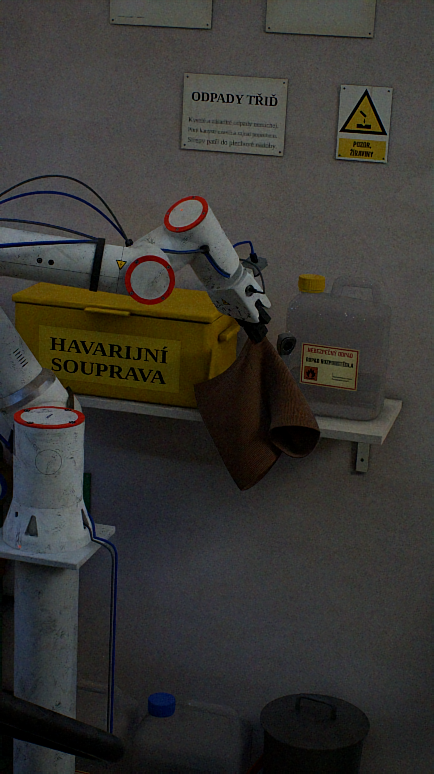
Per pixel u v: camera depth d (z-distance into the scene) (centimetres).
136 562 296.2
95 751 140.1
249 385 244.2
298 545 284.7
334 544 282.4
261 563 288.1
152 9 264.7
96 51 270.2
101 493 294.4
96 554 298.4
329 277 268.7
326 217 265.8
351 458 276.7
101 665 305.1
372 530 279.4
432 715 286.0
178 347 254.7
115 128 273.1
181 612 296.2
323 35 257.3
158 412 257.5
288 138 264.0
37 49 273.5
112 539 296.4
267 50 260.9
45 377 231.0
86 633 304.1
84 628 304.0
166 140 270.8
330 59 258.1
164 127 270.3
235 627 293.5
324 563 284.1
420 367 268.1
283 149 264.5
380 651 285.6
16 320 262.8
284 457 280.7
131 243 224.8
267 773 277.8
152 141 271.7
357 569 282.4
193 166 270.6
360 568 282.2
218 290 231.5
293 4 257.0
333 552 282.9
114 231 278.6
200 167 270.3
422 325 265.9
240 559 289.2
